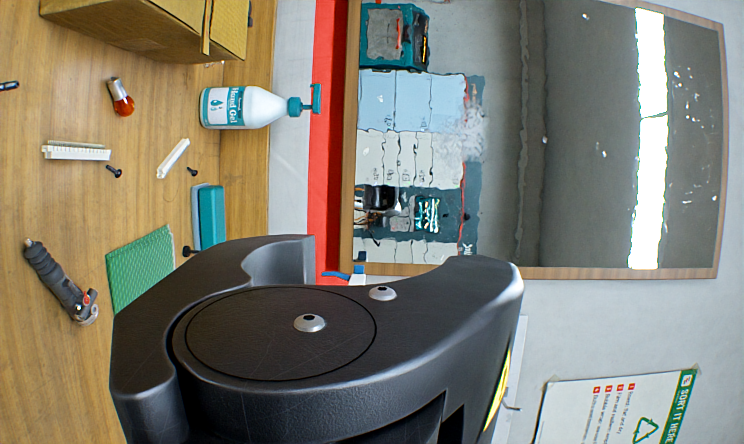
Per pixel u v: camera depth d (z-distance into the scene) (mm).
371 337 75
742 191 695
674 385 747
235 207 720
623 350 746
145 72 443
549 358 753
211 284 95
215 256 115
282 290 94
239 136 704
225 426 61
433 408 74
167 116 512
